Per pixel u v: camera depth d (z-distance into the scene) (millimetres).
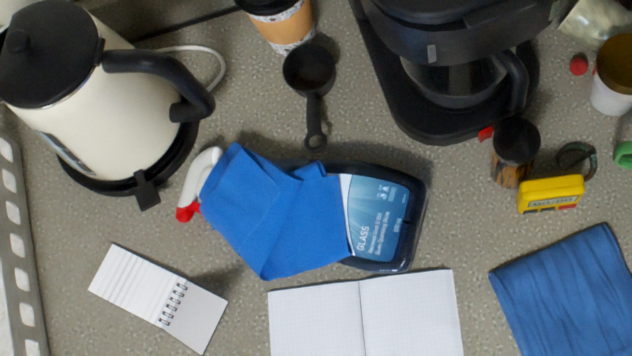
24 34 645
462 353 755
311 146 854
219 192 785
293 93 882
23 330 700
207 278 789
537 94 880
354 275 792
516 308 765
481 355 757
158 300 768
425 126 823
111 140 734
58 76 649
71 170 820
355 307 770
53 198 826
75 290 782
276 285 787
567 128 862
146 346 758
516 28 602
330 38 912
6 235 731
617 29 841
